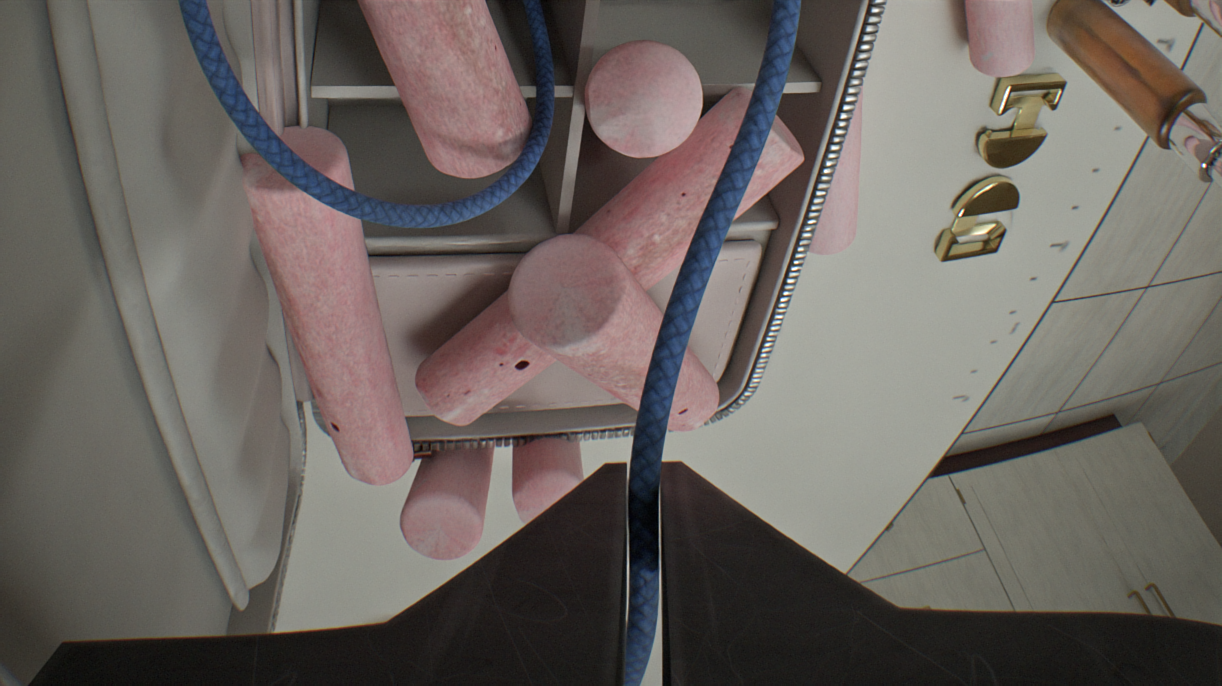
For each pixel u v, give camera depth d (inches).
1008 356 13.91
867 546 16.78
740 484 14.10
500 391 7.23
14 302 3.31
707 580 2.50
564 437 8.60
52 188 3.70
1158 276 78.12
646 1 8.17
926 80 10.37
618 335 5.46
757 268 8.35
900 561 69.88
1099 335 80.64
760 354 8.50
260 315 6.26
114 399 4.34
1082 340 80.12
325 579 13.72
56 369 3.67
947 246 11.67
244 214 5.77
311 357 6.65
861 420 13.83
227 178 5.57
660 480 3.57
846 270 11.75
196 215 4.65
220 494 5.54
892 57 10.09
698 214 6.68
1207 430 98.67
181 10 4.06
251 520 5.88
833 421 13.64
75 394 3.85
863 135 10.59
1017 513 75.27
